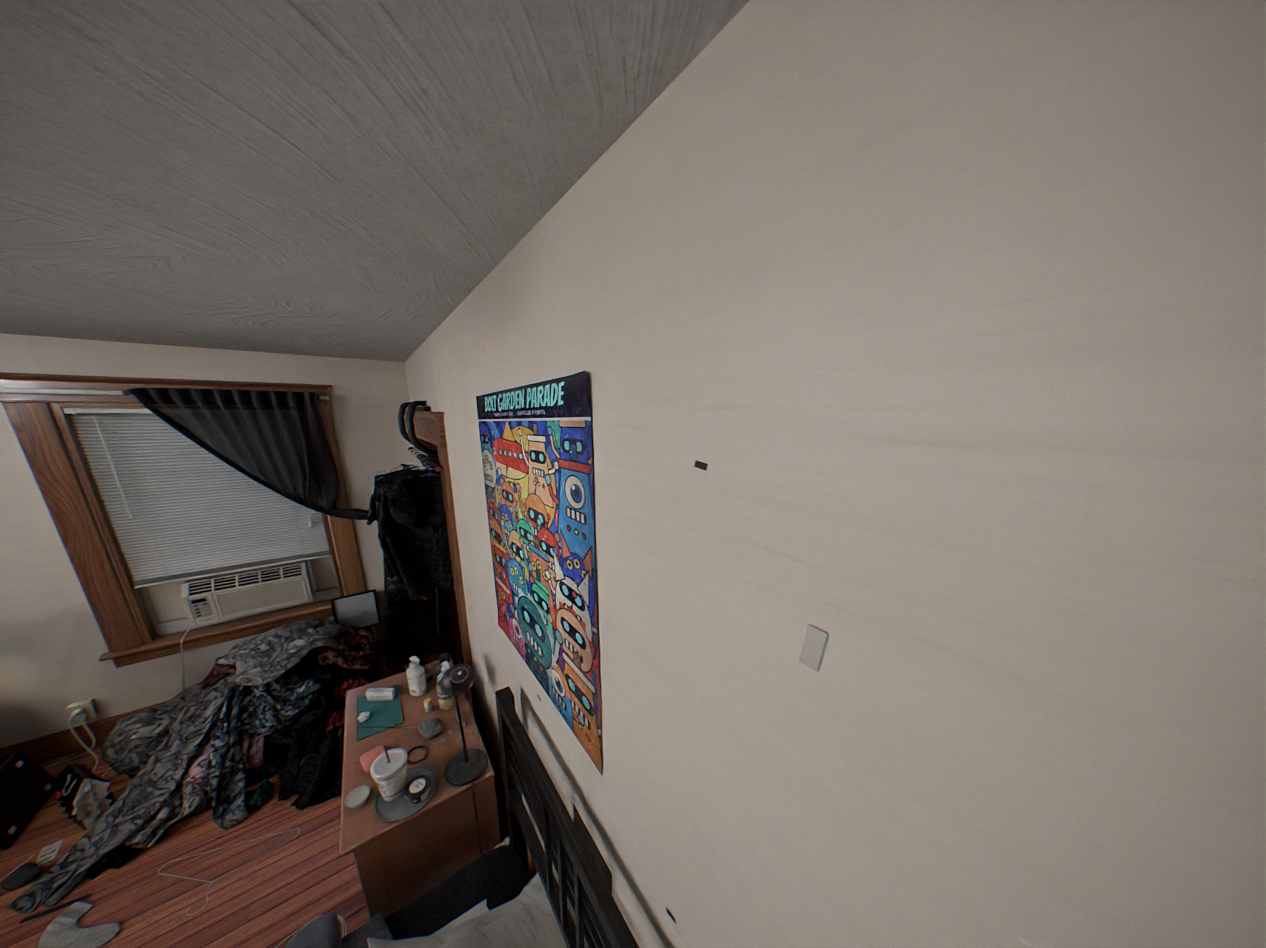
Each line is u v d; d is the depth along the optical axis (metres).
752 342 0.294
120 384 1.604
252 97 0.340
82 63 0.308
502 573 1.028
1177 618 0.153
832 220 0.235
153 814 1.469
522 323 0.666
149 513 1.759
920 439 0.214
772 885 0.362
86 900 1.256
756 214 0.276
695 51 0.294
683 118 0.317
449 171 0.443
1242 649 0.142
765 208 0.270
